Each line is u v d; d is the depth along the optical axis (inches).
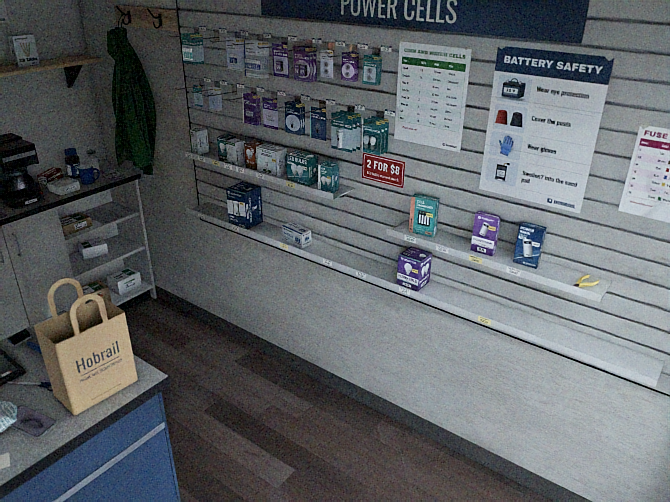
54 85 125.93
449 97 79.61
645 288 73.07
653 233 70.00
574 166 72.69
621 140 68.30
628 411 81.69
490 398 96.21
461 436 103.56
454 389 100.36
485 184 81.20
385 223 95.44
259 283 122.87
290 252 111.97
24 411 63.44
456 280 91.02
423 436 109.04
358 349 111.61
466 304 86.85
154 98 121.10
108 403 65.24
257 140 105.93
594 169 71.46
